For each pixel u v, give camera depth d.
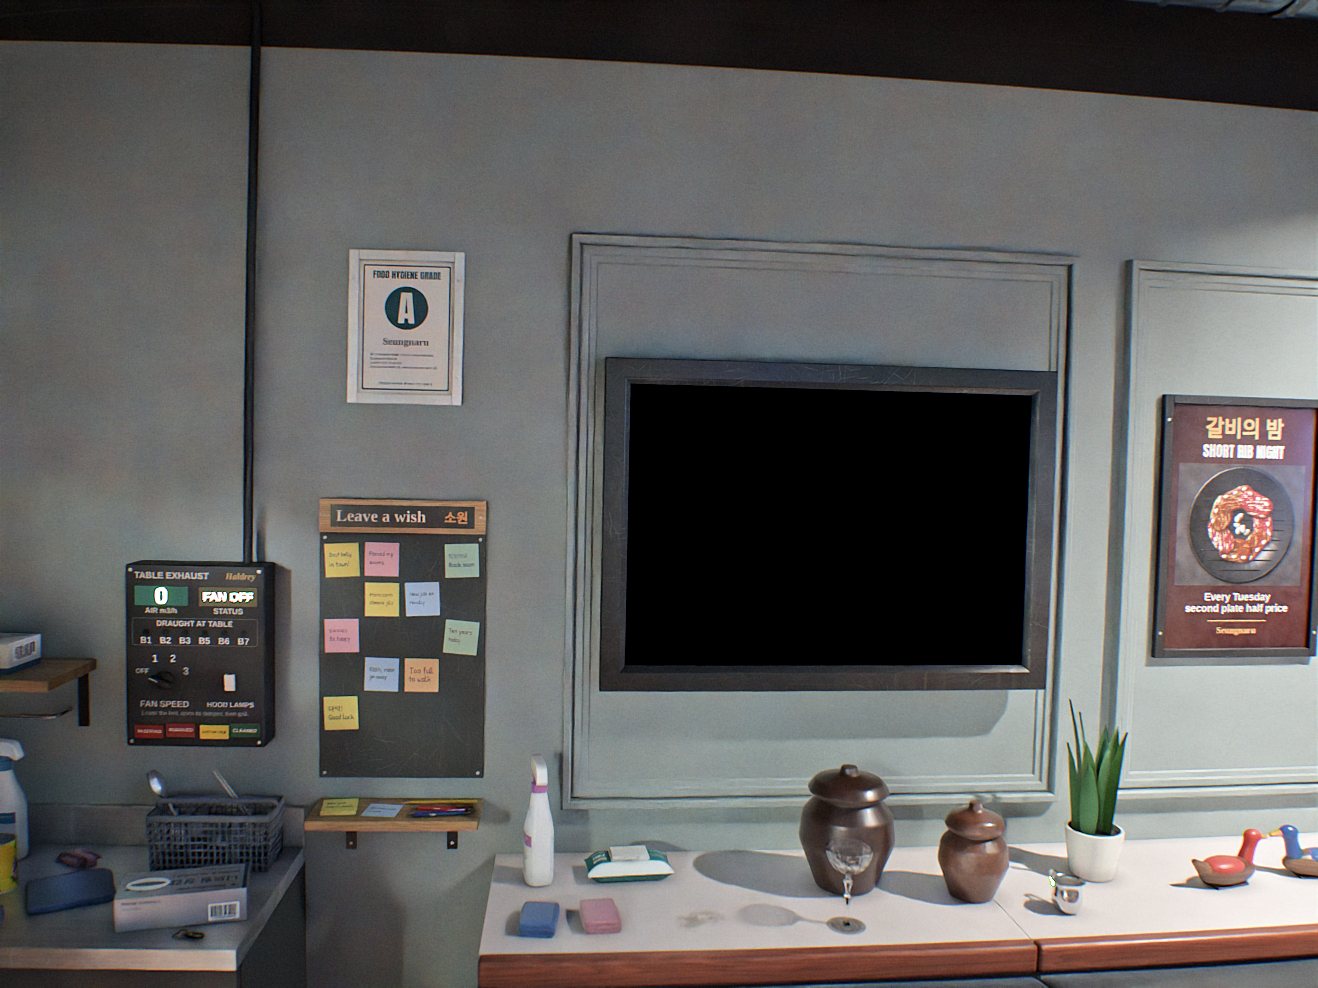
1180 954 1.918
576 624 2.288
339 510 2.231
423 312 2.238
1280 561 2.439
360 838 2.279
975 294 2.353
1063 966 1.897
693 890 2.132
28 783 2.210
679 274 2.291
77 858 2.091
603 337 2.282
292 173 2.209
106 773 2.224
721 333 2.305
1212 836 2.460
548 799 2.313
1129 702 2.418
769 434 2.252
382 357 2.235
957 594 2.304
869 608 2.287
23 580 2.193
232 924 1.869
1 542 2.185
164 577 2.137
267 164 2.204
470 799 2.284
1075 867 2.211
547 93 2.250
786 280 2.313
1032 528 2.301
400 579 2.253
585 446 2.275
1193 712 2.442
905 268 2.327
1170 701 2.435
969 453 2.293
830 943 1.905
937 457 2.287
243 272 2.208
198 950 1.768
